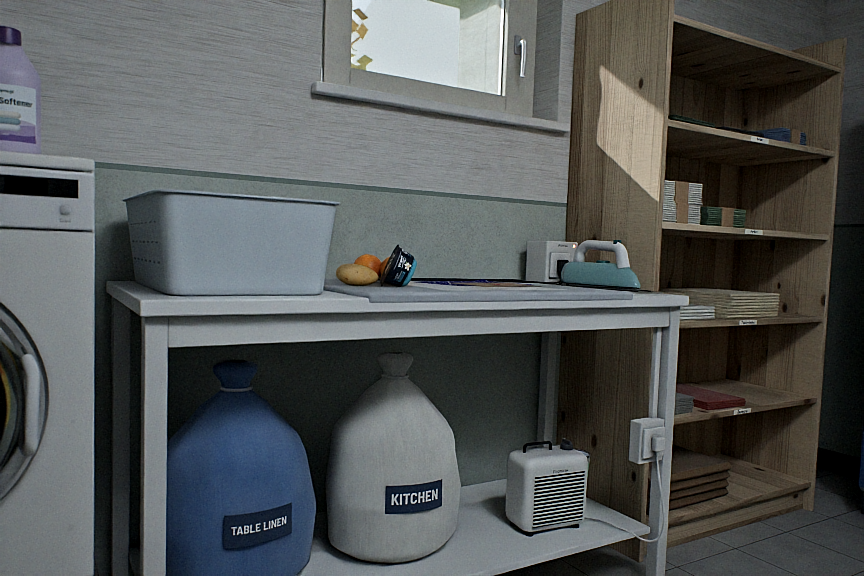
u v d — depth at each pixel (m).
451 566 1.695
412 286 1.697
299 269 1.395
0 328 1.054
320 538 1.832
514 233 2.343
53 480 1.147
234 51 1.812
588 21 2.356
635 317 1.855
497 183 2.291
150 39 1.704
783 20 3.045
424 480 1.682
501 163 2.294
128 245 1.711
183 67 1.749
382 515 1.635
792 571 2.147
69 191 1.124
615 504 2.255
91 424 1.171
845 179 3.140
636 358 2.175
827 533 2.460
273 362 1.930
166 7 1.717
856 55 3.097
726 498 2.447
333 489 1.685
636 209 2.173
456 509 1.807
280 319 1.334
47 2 1.584
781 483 2.635
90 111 1.646
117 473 1.678
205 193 1.263
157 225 1.286
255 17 1.834
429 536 1.693
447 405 2.250
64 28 1.605
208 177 1.800
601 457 2.309
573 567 2.123
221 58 1.796
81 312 1.150
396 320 1.469
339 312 1.372
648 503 2.249
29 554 1.136
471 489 2.251
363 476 1.652
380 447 1.658
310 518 1.587
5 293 1.092
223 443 1.464
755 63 2.488
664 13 2.075
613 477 2.262
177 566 1.432
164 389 1.226
